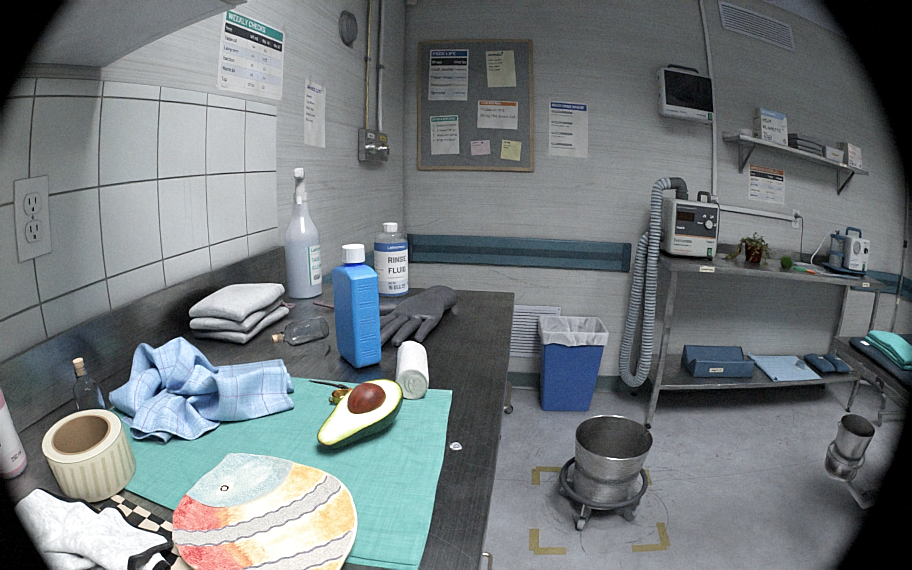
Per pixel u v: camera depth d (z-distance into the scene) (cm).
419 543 30.7
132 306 60.2
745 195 200.7
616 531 134.5
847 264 168.6
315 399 53.9
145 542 23.5
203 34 69.1
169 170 68.3
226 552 26.2
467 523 33.4
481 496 36.9
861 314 195.5
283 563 26.3
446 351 70.6
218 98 79.1
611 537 131.8
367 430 43.8
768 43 170.1
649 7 183.6
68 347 45.3
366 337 62.5
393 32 194.2
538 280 236.6
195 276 78.7
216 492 32.9
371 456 42.6
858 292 193.0
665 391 237.4
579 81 204.8
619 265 224.1
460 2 203.3
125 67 51.0
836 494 114.4
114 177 54.3
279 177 111.5
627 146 209.1
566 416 219.7
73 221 46.5
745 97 185.2
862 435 88.6
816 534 98.7
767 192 196.7
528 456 187.0
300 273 98.3
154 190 65.0
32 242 38.2
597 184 217.7
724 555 108.8
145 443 39.5
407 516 33.9
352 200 165.9
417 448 44.2
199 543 26.1
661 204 189.3
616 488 132.4
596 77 202.3
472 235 236.9
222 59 77.7
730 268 171.6
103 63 43.7
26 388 35.9
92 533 20.7
